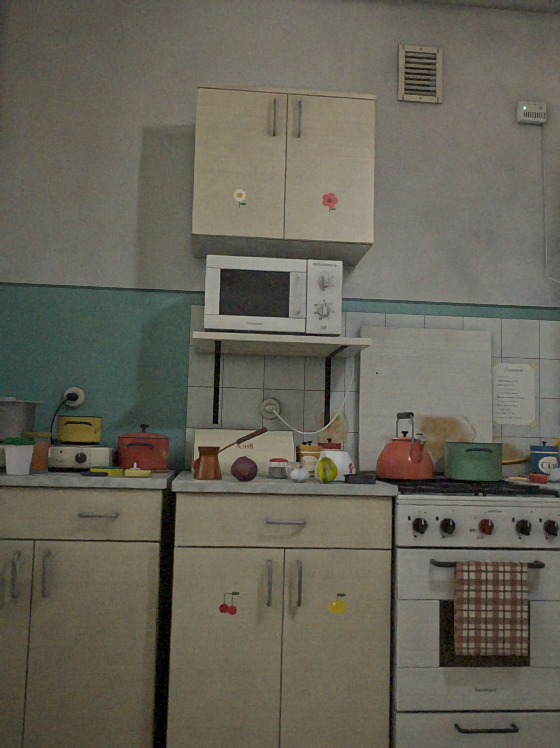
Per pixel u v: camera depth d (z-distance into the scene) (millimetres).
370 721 1903
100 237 2539
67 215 2536
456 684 1905
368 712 1905
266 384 2543
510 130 2723
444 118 2702
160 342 2525
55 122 2562
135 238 2551
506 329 2645
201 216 2273
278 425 2533
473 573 1882
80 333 2502
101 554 1962
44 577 1905
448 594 1925
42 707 1911
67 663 1927
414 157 2677
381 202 2649
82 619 1941
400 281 2628
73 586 1947
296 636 1905
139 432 2296
